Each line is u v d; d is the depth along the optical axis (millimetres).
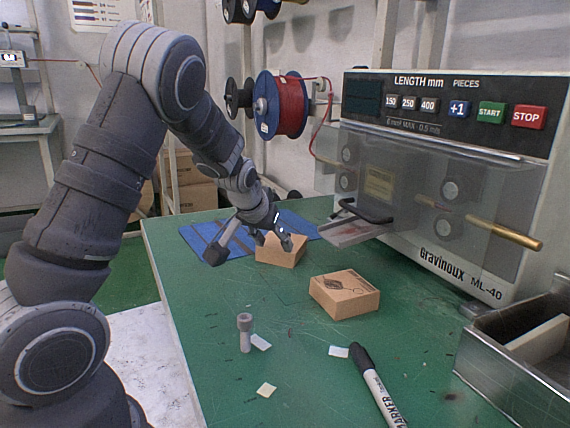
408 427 349
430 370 417
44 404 232
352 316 506
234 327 480
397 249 656
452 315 513
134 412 312
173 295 545
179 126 305
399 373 412
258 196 476
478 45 883
